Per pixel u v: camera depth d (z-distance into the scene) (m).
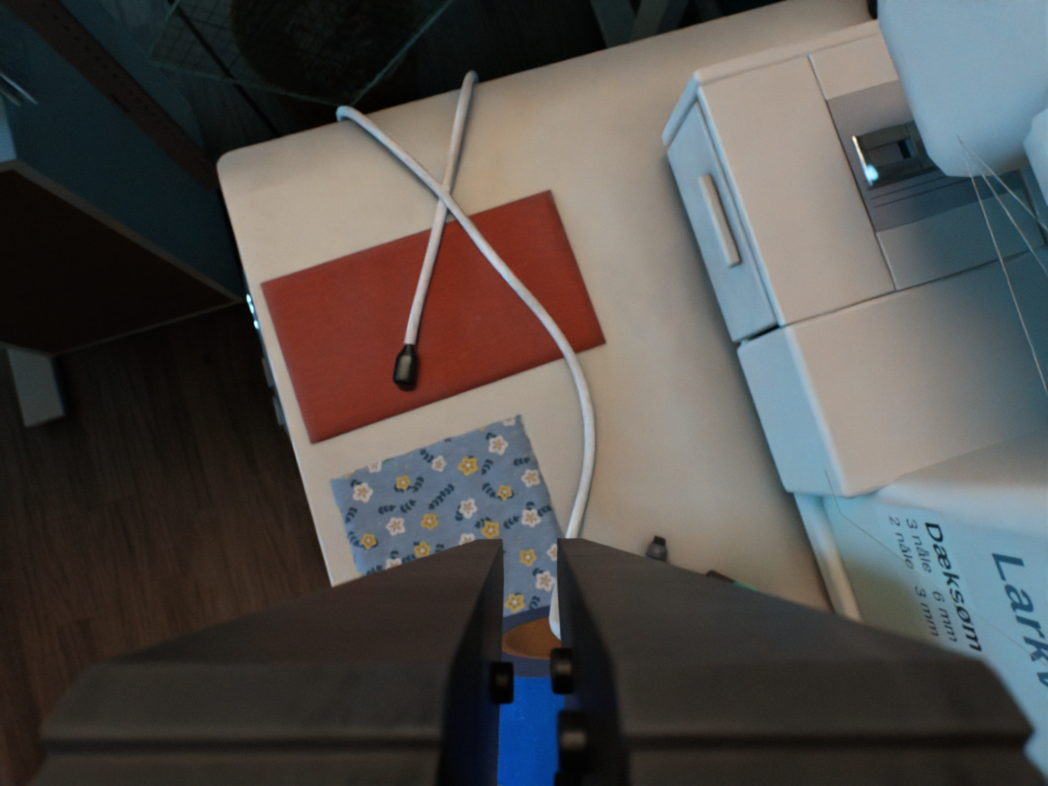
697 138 0.365
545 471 0.415
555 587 0.367
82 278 0.906
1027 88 0.209
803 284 0.336
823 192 0.342
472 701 0.060
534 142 0.438
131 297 1.020
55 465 1.206
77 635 1.175
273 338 0.417
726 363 0.427
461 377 0.418
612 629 0.053
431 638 0.051
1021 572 0.244
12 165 0.626
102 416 1.219
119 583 1.187
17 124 0.634
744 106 0.345
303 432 0.411
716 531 0.415
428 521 0.407
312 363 0.415
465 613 0.060
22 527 1.191
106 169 0.794
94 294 0.968
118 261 0.889
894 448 0.328
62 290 0.923
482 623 0.074
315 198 0.428
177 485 1.210
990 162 0.240
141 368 1.231
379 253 0.425
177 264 0.950
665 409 0.422
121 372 1.229
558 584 0.129
